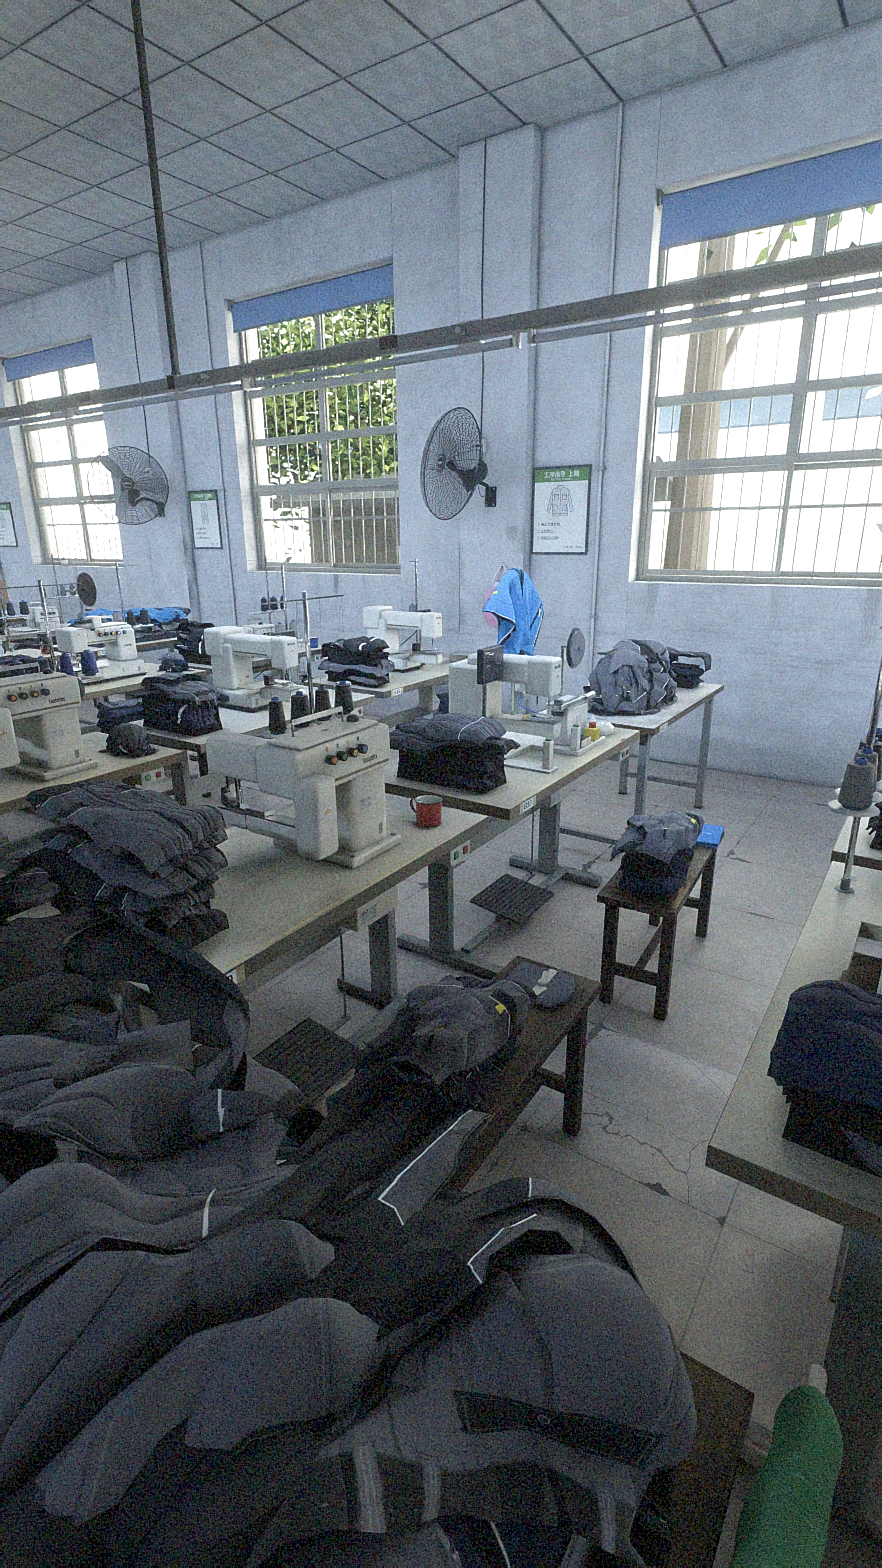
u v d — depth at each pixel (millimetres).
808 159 4186
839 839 2198
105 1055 943
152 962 1195
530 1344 618
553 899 3473
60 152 5072
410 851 2148
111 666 4669
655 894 2497
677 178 4504
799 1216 1865
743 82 4209
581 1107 2117
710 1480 799
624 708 3653
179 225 6284
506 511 5556
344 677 4538
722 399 4823
